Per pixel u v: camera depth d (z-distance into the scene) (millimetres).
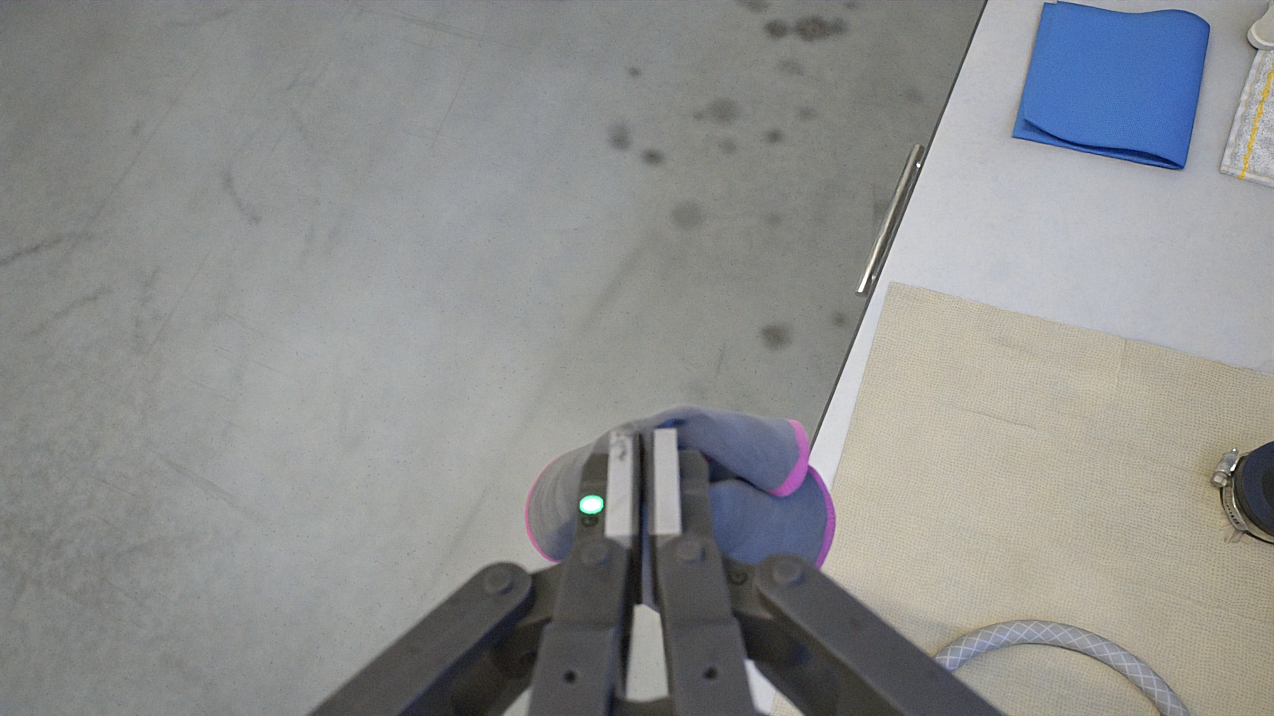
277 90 1899
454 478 1551
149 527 1593
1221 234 651
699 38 1804
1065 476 605
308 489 1579
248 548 1556
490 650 154
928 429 629
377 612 1488
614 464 180
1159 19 700
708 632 134
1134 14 714
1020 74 718
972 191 688
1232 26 708
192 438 1643
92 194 1867
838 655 135
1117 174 677
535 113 1793
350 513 1554
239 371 1678
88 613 1553
